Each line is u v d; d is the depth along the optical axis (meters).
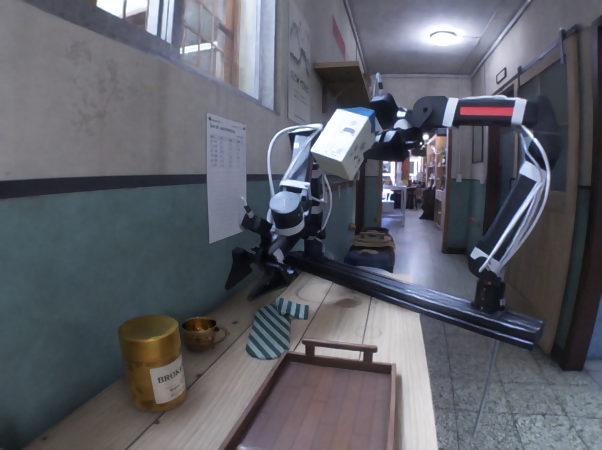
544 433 1.197
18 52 0.289
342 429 0.380
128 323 0.430
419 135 0.702
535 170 0.545
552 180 1.999
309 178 0.811
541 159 0.546
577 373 1.604
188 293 0.676
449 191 4.720
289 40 1.231
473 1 2.363
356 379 0.491
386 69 4.515
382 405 0.425
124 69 0.460
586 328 1.589
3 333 0.291
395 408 0.395
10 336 0.299
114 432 0.350
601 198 1.486
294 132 0.871
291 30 1.247
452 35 3.086
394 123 0.709
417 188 12.302
